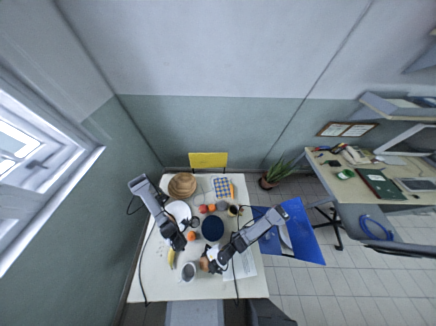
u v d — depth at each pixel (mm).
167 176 1031
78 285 680
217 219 759
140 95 911
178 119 1090
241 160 1643
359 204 1172
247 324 974
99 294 810
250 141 1321
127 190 1058
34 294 510
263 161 1655
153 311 1023
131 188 511
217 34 632
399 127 1126
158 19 592
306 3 545
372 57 701
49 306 558
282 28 611
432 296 1102
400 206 1242
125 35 641
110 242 890
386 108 741
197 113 1035
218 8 561
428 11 558
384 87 836
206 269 632
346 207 1148
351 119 1020
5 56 427
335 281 1154
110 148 873
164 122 1121
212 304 766
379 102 773
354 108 972
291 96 899
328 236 1386
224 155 1114
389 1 537
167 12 573
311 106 964
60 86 582
